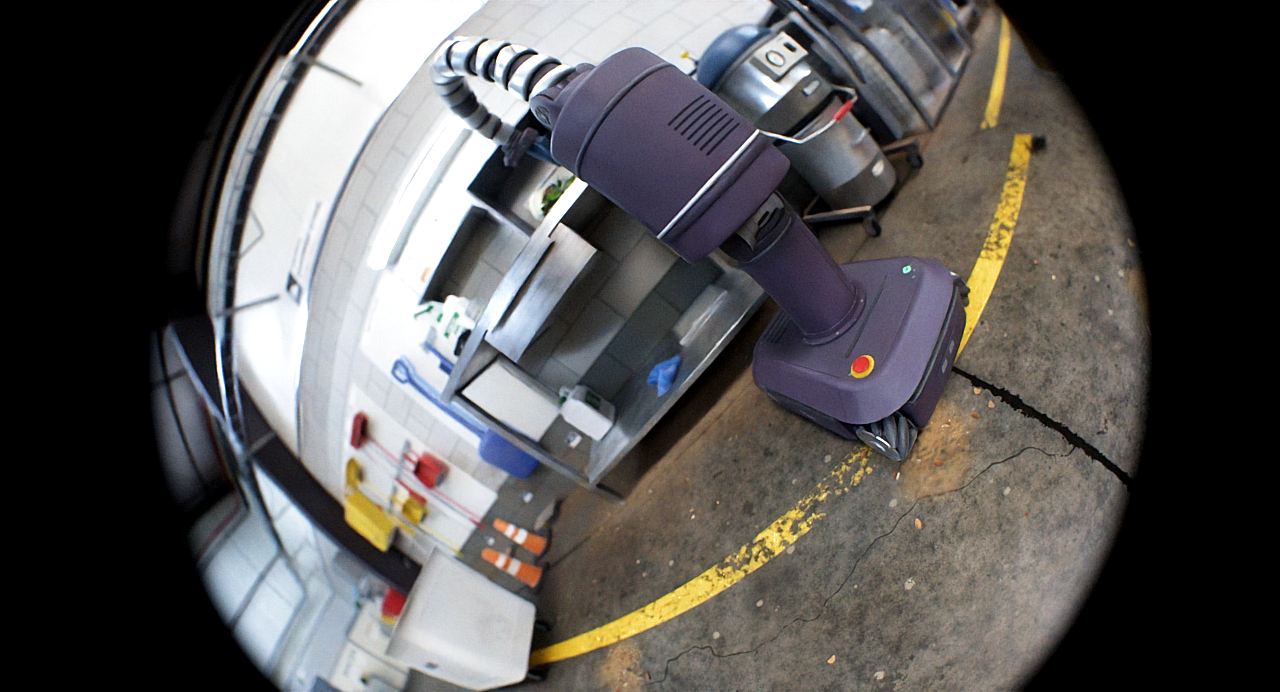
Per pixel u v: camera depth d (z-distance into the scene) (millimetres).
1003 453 246
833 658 271
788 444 742
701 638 502
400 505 1804
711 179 387
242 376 1346
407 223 1226
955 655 113
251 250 992
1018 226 314
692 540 785
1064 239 173
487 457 1634
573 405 1353
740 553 623
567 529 1555
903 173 866
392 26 670
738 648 420
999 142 365
